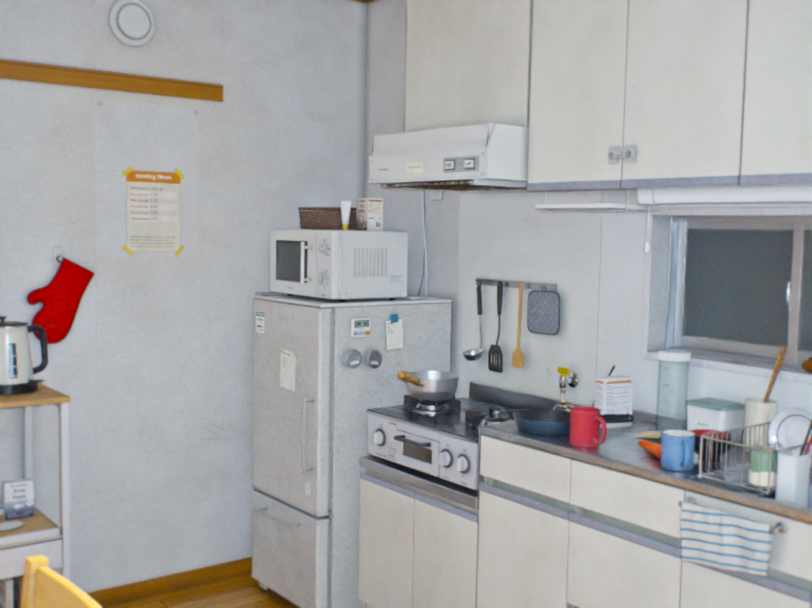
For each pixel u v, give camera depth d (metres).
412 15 3.260
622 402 2.857
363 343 3.407
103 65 3.403
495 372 3.504
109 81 3.412
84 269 3.390
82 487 3.480
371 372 3.439
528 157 2.844
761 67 2.229
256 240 3.832
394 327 3.477
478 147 2.799
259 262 3.848
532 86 2.820
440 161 2.935
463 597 2.910
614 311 3.049
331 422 3.357
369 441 3.294
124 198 3.489
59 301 3.345
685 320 2.988
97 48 3.385
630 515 2.384
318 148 3.974
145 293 3.566
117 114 3.448
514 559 2.724
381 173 3.181
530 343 3.355
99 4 3.377
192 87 3.605
